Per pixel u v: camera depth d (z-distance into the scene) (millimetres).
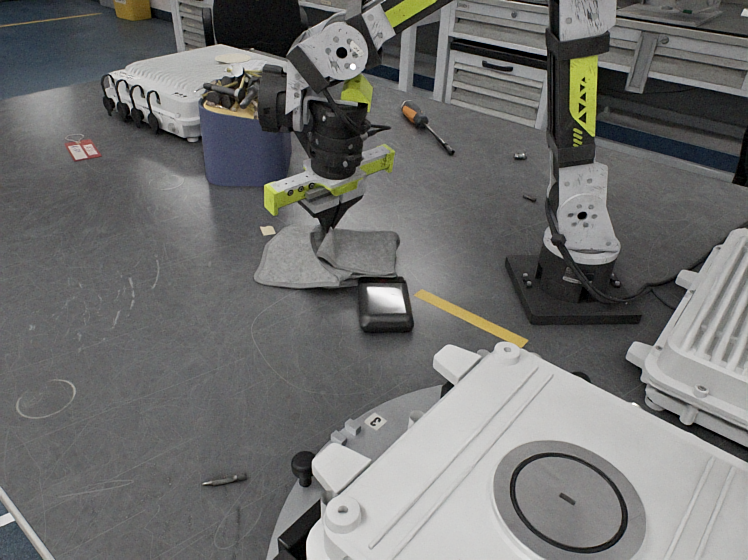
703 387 570
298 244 821
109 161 1103
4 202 957
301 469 477
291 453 560
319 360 668
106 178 1042
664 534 375
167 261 828
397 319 703
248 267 821
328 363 665
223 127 972
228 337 697
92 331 698
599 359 684
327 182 698
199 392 622
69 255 833
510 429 443
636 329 733
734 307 629
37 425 579
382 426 554
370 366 663
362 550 360
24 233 878
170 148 1163
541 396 472
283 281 787
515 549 362
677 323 611
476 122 1342
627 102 3331
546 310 734
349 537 367
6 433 569
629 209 1005
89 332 696
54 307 734
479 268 837
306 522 411
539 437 437
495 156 1180
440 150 1197
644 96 3289
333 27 585
